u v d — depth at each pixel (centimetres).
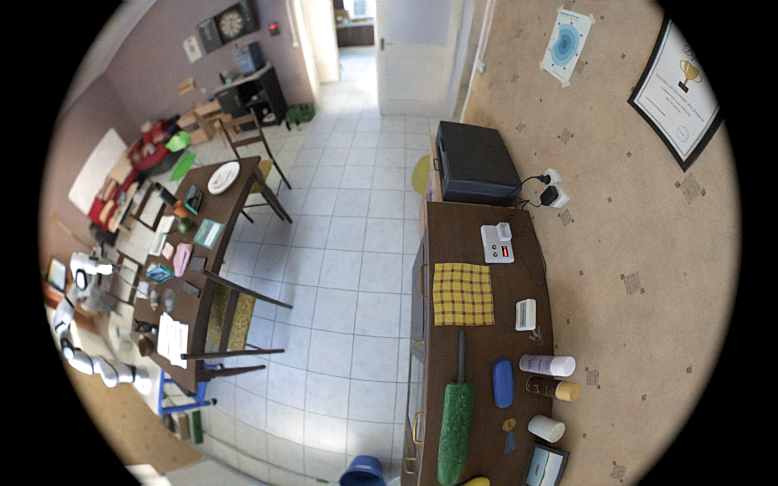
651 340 14.5
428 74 198.1
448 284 61.0
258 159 106.9
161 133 198.0
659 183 16.8
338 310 136.9
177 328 56.0
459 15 126.0
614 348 25.2
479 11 181.9
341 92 298.0
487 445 35.0
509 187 73.3
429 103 234.0
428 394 45.4
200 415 77.9
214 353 56.5
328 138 229.4
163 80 142.0
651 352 13.2
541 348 49.0
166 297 60.0
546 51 44.9
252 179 110.6
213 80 187.6
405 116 252.8
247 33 139.9
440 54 172.2
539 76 55.0
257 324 128.2
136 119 175.0
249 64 162.7
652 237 19.8
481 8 176.0
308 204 181.0
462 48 163.9
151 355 45.4
